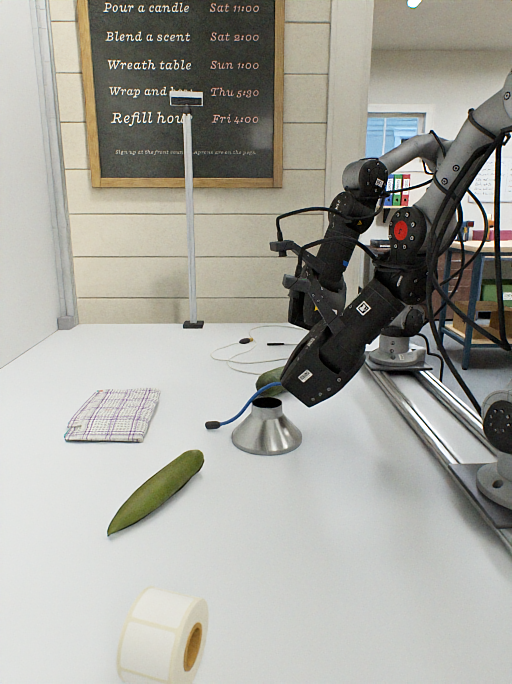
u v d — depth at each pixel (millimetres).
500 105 569
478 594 476
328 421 860
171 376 1086
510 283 5614
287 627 438
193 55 1530
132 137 1588
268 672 396
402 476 684
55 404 932
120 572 504
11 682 387
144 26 1508
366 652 414
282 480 674
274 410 759
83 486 659
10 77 1197
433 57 5071
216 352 1266
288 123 1596
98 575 500
